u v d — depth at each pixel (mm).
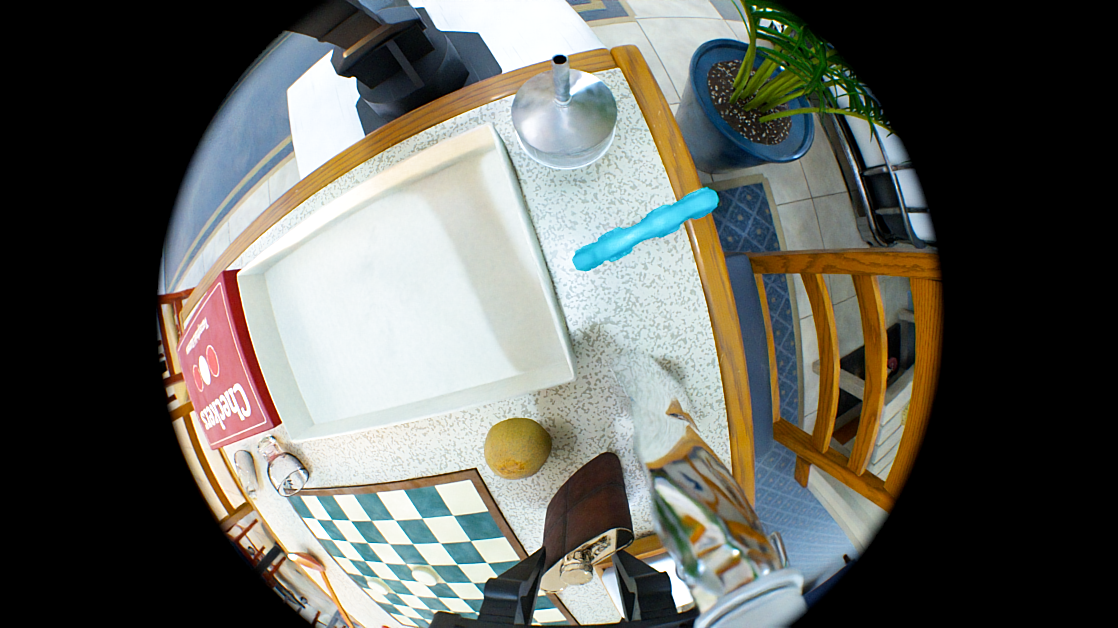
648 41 850
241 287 236
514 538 298
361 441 298
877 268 254
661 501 94
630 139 238
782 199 910
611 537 184
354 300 270
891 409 536
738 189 920
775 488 1078
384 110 319
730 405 266
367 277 266
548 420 278
